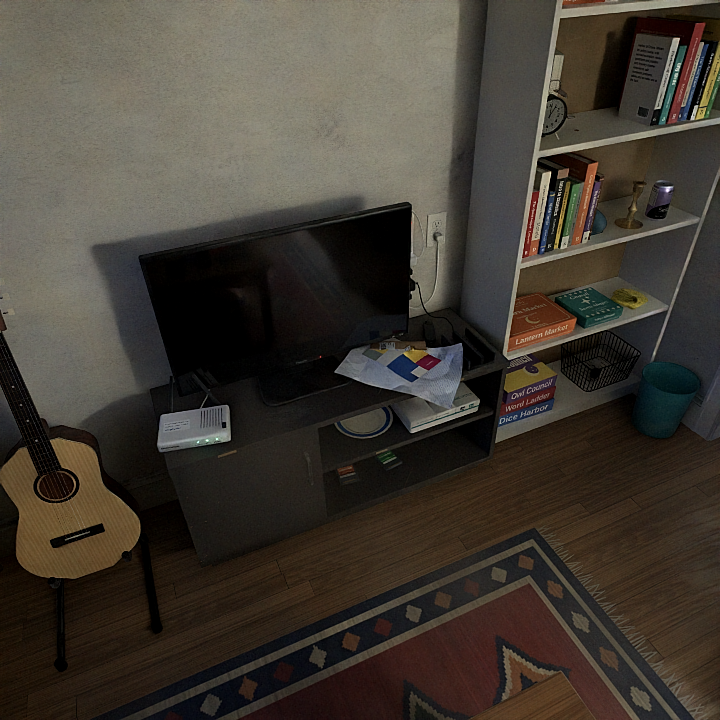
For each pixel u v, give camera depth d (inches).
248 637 63.52
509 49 57.33
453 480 80.83
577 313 79.47
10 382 54.63
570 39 64.36
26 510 59.86
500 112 61.24
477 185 68.83
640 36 62.62
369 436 70.77
